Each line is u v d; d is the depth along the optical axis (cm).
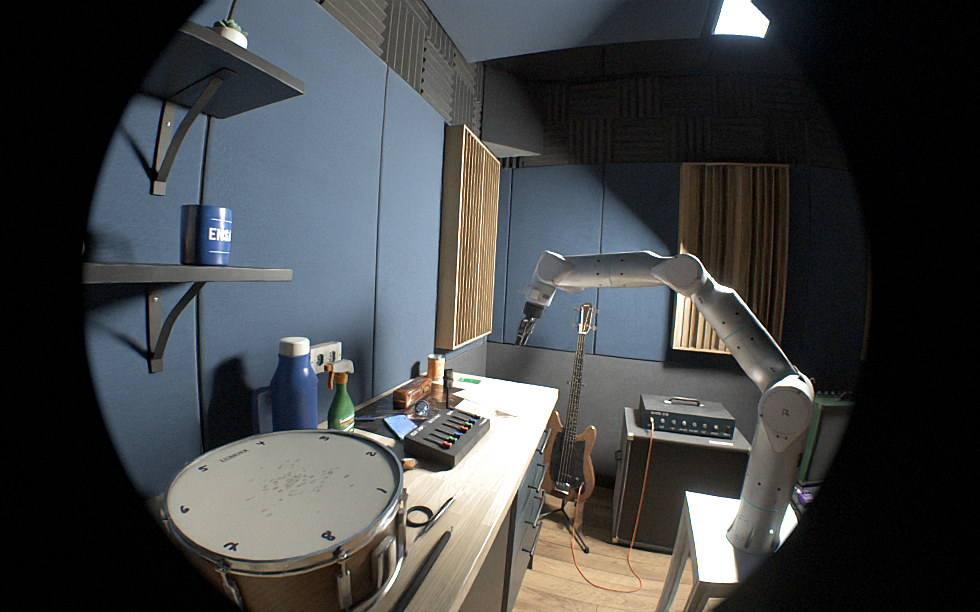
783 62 159.7
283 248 86.6
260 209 79.3
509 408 122.8
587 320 199.7
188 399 64.9
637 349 212.8
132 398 53.9
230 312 73.8
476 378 156.7
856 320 164.4
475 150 179.6
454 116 175.3
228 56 44.7
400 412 114.0
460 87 182.6
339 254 106.1
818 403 144.4
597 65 200.5
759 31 138.3
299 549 37.3
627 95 210.1
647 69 198.2
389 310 133.0
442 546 55.1
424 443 85.5
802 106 171.6
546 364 233.7
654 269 89.8
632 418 183.8
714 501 89.9
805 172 174.4
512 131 219.8
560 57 196.1
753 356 77.3
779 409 66.2
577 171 223.3
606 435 220.4
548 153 230.0
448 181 166.8
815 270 174.6
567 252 226.9
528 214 235.6
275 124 80.6
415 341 153.1
